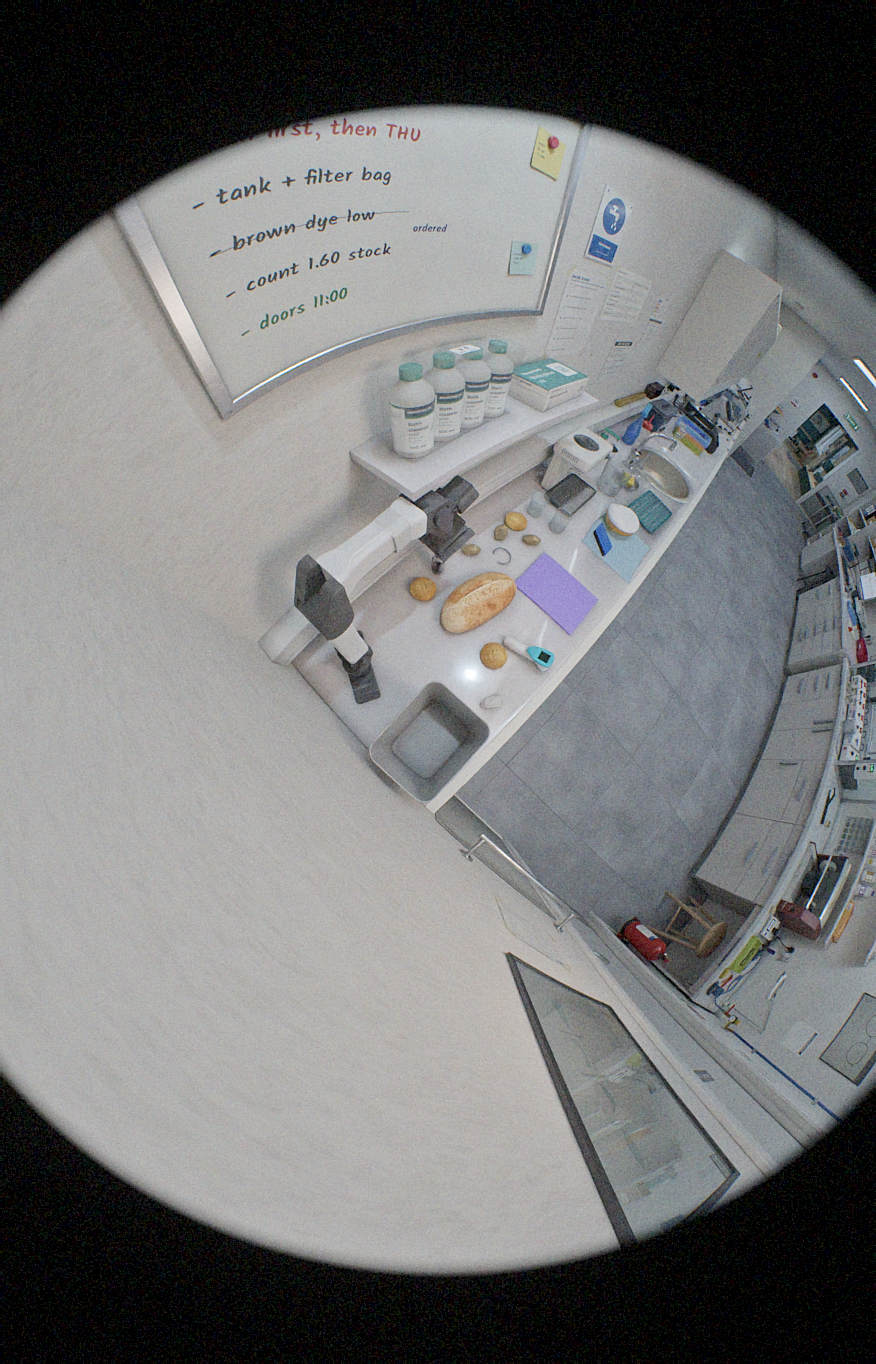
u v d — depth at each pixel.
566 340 0.408
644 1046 0.200
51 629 0.094
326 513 0.537
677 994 0.756
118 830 0.090
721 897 1.360
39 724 0.065
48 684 0.081
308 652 0.872
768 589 2.076
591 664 1.855
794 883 0.779
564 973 0.390
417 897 0.333
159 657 0.241
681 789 1.769
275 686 0.563
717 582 2.016
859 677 0.913
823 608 1.500
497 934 0.391
